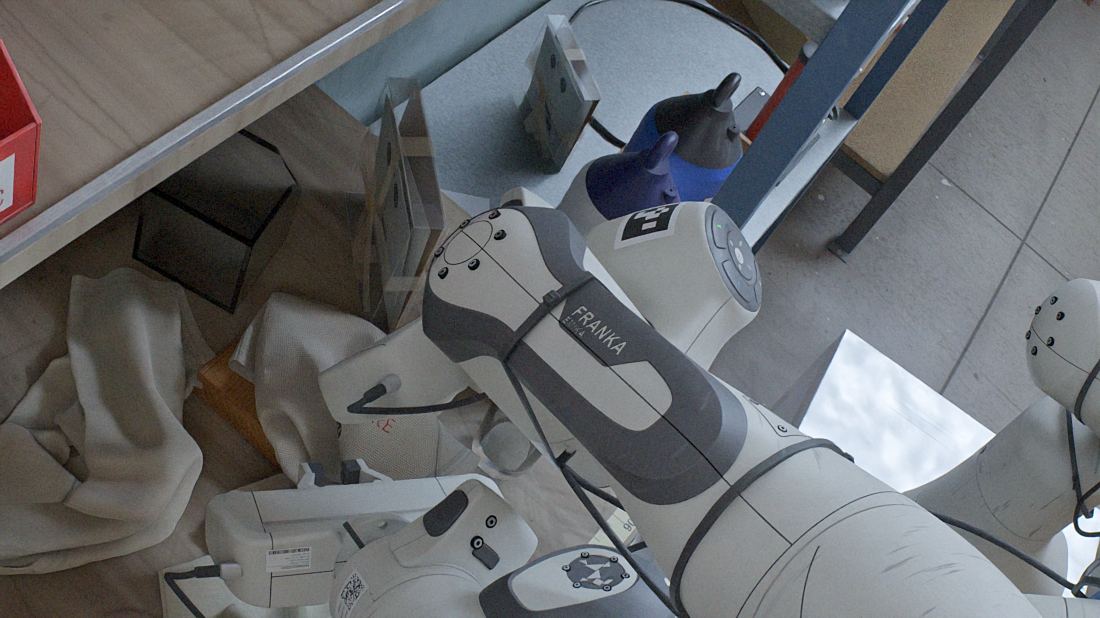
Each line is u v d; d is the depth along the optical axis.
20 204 0.602
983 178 3.013
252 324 1.006
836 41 0.938
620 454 0.540
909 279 2.695
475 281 0.663
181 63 0.703
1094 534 0.843
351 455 0.953
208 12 0.734
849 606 0.447
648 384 0.556
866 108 2.048
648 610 0.665
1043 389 0.927
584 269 0.654
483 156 1.748
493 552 0.740
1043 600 0.619
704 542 0.512
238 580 0.760
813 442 0.528
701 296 0.723
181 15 0.726
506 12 1.905
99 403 0.938
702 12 2.113
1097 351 0.881
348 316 1.054
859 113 2.061
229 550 0.762
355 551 0.784
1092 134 3.318
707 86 1.994
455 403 0.815
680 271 0.732
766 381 2.389
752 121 1.957
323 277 1.104
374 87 1.670
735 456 0.519
